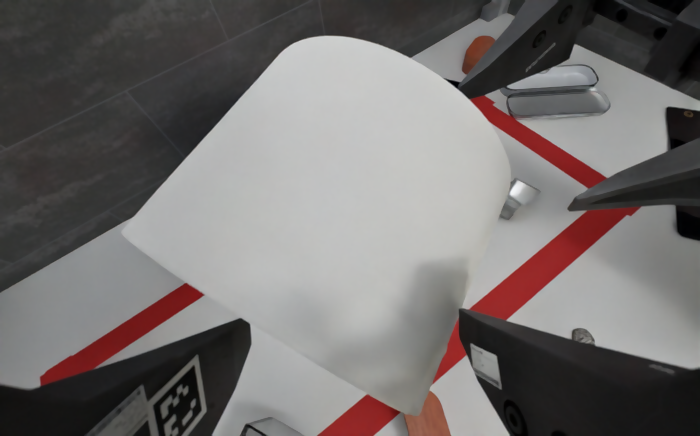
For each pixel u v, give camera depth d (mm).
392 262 82
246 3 419
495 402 78
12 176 403
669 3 137
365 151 87
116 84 398
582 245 429
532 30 143
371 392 76
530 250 434
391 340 80
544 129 536
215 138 101
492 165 107
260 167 85
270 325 70
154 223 85
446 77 632
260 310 70
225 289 71
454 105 100
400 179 88
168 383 63
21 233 461
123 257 512
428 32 656
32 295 498
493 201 110
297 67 106
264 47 475
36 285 506
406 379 84
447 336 101
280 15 456
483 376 83
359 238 80
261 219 78
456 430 344
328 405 371
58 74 358
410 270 85
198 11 394
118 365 62
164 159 510
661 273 398
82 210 490
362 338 76
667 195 115
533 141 526
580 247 428
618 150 497
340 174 84
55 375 429
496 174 110
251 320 69
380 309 79
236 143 93
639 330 370
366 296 78
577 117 540
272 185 82
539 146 519
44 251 502
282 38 482
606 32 580
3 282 499
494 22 704
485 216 107
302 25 486
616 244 424
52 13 322
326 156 86
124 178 493
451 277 95
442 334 95
